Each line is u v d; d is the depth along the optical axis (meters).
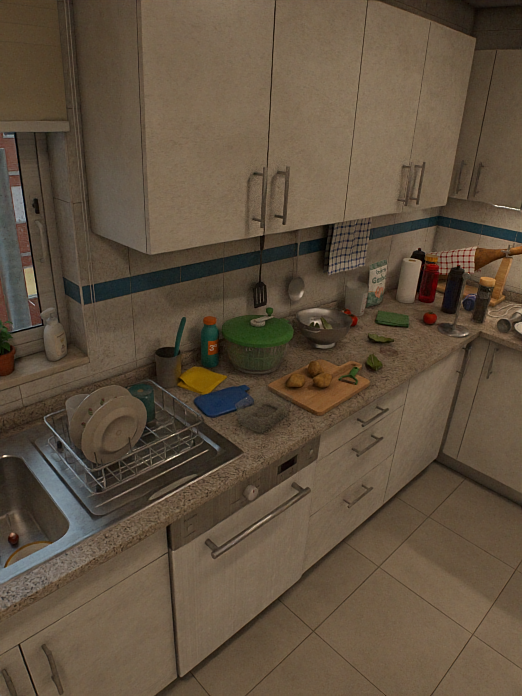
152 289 1.641
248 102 1.248
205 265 1.767
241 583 1.572
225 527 1.389
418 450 2.380
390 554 2.177
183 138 1.153
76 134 1.285
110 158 1.221
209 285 1.814
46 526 1.281
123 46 1.051
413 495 2.536
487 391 2.389
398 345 2.099
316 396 1.652
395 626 1.853
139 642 1.316
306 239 2.115
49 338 1.475
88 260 1.440
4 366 1.399
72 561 1.018
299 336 2.137
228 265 1.846
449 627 1.852
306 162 1.478
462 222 2.819
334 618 1.877
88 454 1.212
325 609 1.912
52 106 1.199
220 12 1.099
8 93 1.119
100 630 1.183
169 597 1.341
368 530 2.304
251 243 1.891
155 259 1.606
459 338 2.200
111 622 1.203
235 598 1.580
